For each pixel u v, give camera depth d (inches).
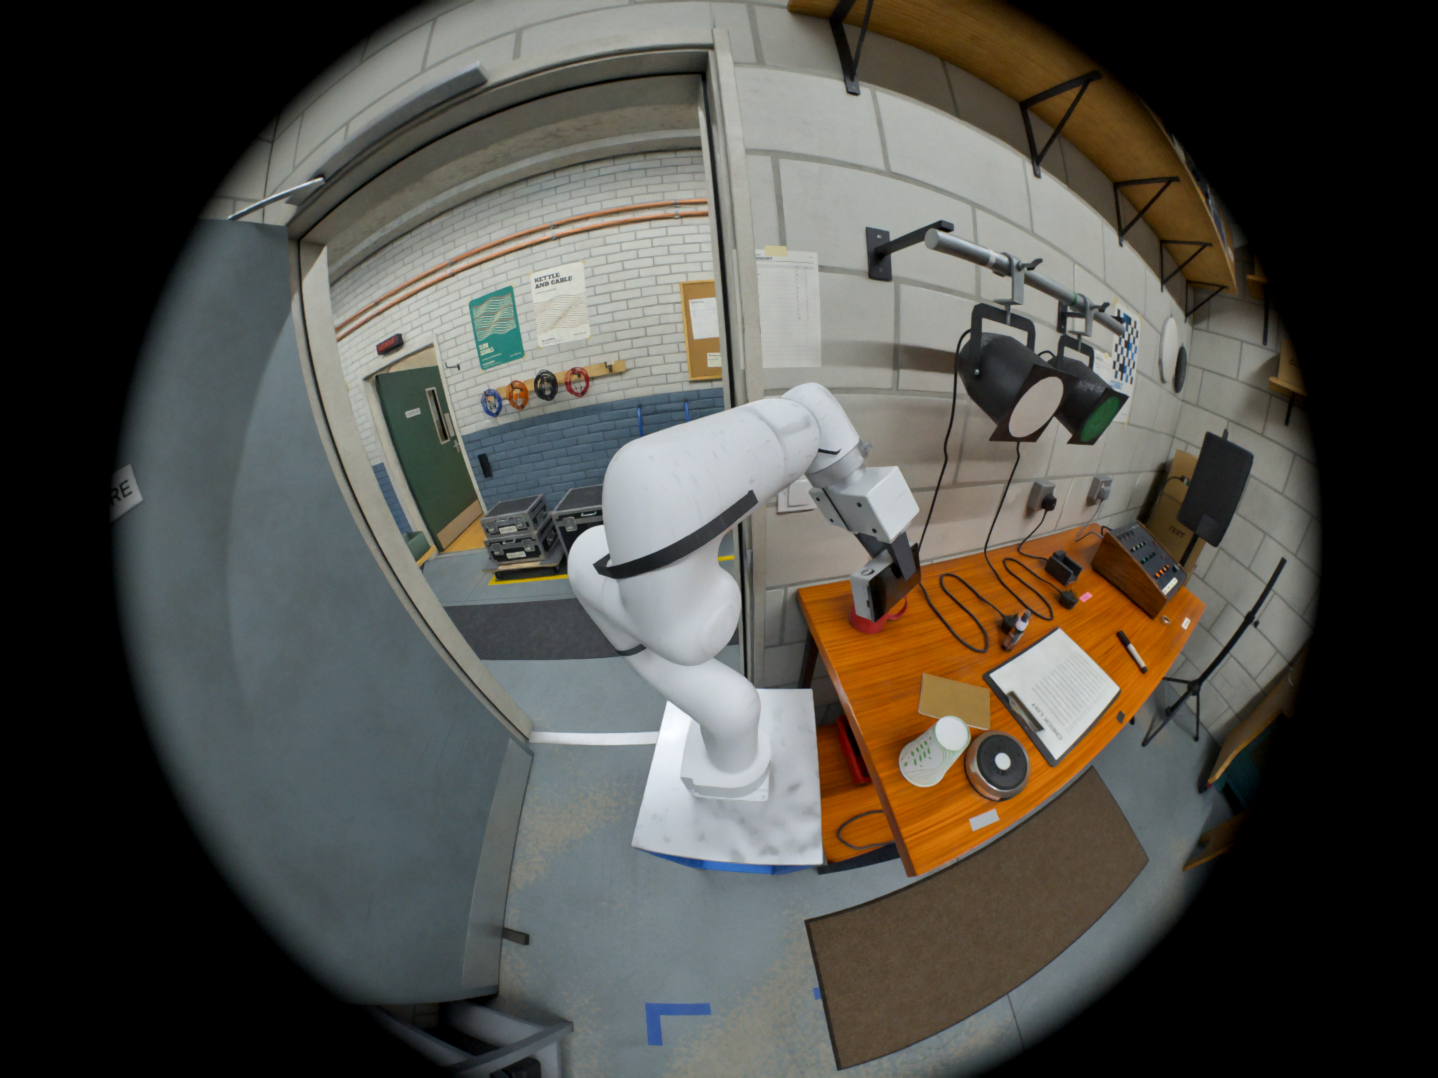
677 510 6.13
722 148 11.88
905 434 23.38
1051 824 20.99
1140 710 26.33
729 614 8.27
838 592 28.45
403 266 53.30
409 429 93.57
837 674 20.89
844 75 7.73
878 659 21.40
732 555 97.14
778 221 15.02
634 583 6.95
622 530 6.44
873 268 16.57
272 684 8.58
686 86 10.24
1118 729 9.68
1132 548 18.77
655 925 22.45
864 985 12.17
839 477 12.58
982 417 22.95
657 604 7.03
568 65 6.23
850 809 30.09
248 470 8.47
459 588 90.16
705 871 29.51
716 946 19.93
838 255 16.28
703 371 87.19
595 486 97.52
